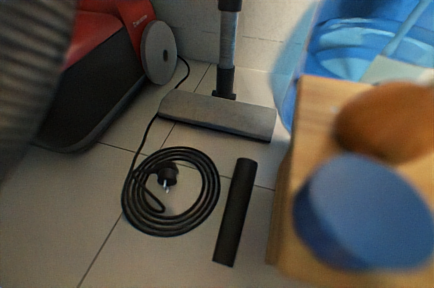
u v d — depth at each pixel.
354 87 0.199
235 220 0.293
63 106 0.288
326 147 0.155
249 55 0.527
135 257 0.282
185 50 0.574
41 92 0.125
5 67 0.108
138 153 0.385
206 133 0.420
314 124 0.170
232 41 0.351
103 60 0.335
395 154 0.116
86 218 0.315
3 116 0.117
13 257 0.283
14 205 0.329
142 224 0.305
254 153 0.388
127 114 0.455
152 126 0.433
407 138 0.110
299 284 0.262
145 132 0.414
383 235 0.085
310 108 0.181
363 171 0.104
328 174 0.103
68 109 0.296
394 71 0.212
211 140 0.408
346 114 0.136
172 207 0.325
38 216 0.318
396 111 0.112
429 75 0.200
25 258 0.282
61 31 0.119
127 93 0.412
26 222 0.312
